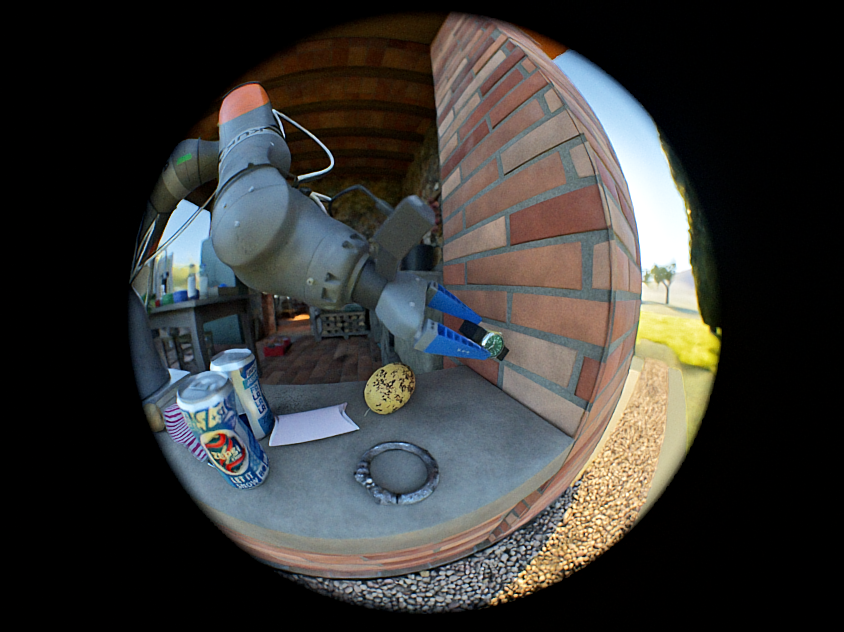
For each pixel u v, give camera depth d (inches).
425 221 5.16
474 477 5.21
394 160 87.25
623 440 15.70
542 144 6.20
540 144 6.32
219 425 2.46
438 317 49.45
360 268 6.96
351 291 7.08
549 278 8.22
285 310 168.99
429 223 5.19
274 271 5.37
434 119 50.94
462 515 3.60
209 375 3.49
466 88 9.99
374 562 4.47
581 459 9.90
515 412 9.03
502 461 5.79
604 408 7.91
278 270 5.43
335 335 96.89
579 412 6.15
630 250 6.41
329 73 18.12
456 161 15.41
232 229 3.36
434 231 52.72
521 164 8.26
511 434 7.34
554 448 5.66
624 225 5.76
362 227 107.04
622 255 5.45
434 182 59.72
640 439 12.77
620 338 6.59
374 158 78.15
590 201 5.01
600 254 5.28
